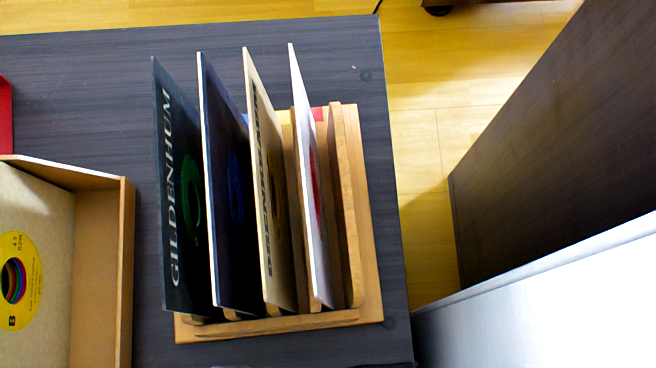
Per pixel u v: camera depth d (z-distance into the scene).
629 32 0.635
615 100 0.672
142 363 0.610
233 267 0.489
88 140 0.661
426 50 1.533
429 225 1.431
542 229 0.902
